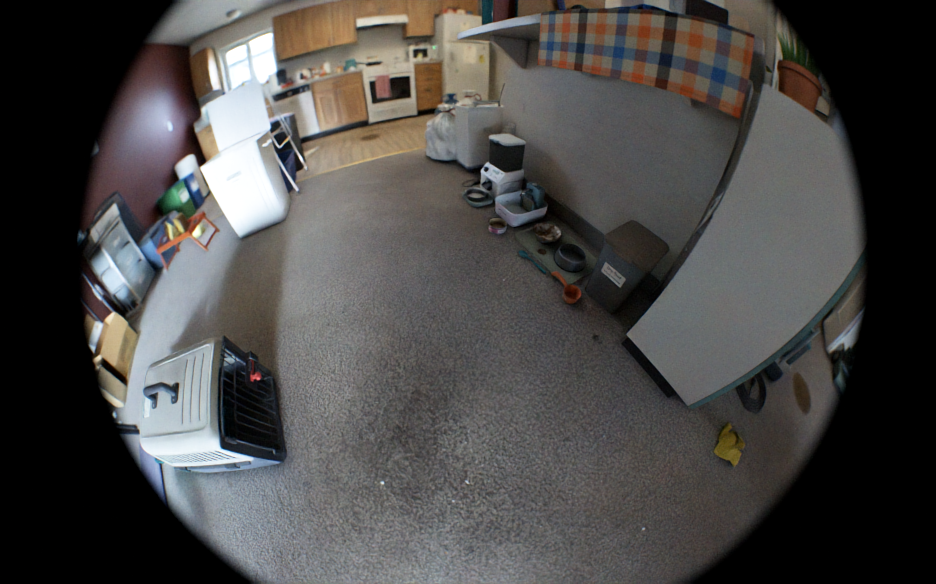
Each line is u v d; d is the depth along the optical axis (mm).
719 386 351
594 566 194
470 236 1092
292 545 185
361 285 871
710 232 350
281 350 636
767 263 233
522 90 1089
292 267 932
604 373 616
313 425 479
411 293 850
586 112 823
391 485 395
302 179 1690
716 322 365
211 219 1333
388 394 580
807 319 139
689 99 412
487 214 1227
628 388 569
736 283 309
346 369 623
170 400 191
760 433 287
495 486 407
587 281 893
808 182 115
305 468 380
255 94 884
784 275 197
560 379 616
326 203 1352
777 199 189
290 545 182
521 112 1173
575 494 370
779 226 196
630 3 445
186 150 1500
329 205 1331
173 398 198
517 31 686
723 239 324
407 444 482
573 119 899
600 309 793
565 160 1043
